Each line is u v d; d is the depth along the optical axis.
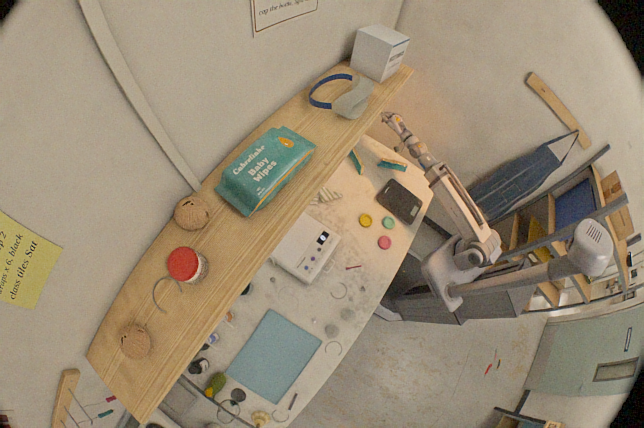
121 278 0.367
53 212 0.171
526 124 0.740
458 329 1.708
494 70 0.671
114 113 0.200
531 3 0.235
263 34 0.326
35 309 0.157
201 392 0.757
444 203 0.839
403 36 0.512
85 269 0.264
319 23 0.420
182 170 0.375
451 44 0.723
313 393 0.784
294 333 0.871
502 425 1.089
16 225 0.110
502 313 0.626
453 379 1.531
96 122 0.182
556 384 0.890
